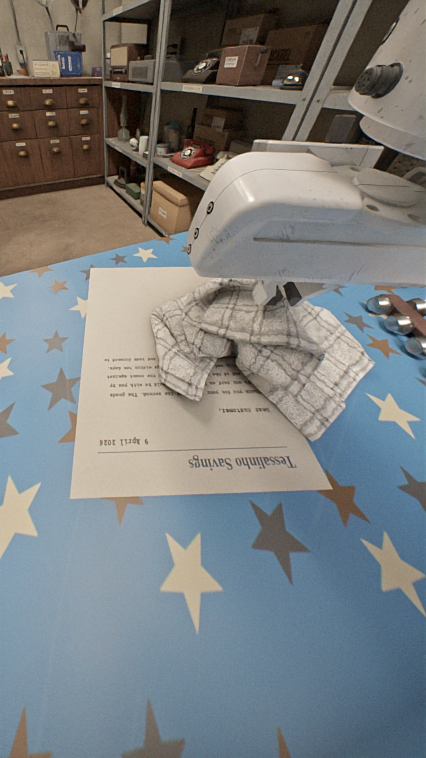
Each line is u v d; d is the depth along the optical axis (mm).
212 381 247
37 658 130
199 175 1286
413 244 144
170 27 1723
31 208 2148
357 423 218
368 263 155
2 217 2014
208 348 246
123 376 250
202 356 251
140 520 171
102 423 217
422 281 166
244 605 144
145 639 135
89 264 395
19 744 114
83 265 393
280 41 1007
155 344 280
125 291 347
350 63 919
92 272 379
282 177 123
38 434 210
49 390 239
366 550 160
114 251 424
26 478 188
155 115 1420
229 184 135
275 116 1216
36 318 309
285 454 200
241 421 219
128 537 164
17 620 139
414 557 158
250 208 119
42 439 208
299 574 153
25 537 164
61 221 1967
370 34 854
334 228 137
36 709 120
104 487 183
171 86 1235
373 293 347
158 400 232
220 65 1011
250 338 216
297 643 134
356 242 145
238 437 209
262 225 134
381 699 122
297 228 138
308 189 117
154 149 1558
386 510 175
